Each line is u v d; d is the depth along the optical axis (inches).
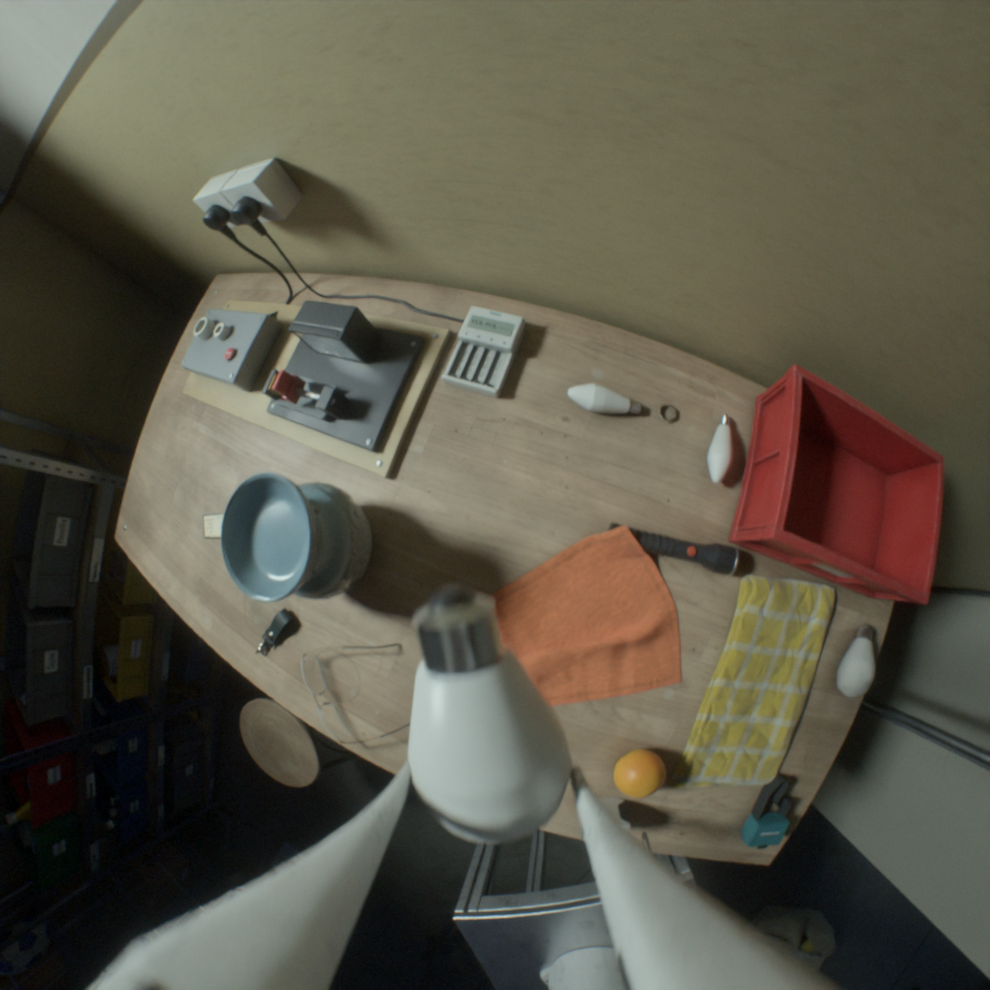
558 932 11.50
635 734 14.99
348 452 19.84
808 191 6.05
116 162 11.46
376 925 41.41
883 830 17.66
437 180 12.80
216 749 55.36
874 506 13.38
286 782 30.35
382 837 2.78
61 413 29.93
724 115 5.48
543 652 16.38
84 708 24.83
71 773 22.78
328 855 2.19
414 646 17.91
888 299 7.08
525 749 3.71
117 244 23.43
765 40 3.21
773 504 11.95
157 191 14.78
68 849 19.91
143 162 11.76
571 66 5.96
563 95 7.08
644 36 4.36
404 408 19.63
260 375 22.29
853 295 8.12
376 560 19.03
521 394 19.07
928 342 7.01
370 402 19.57
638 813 13.81
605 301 17.58
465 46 6.03
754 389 16.66
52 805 19.43
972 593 20.42
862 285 7.48
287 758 30.87
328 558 14.98
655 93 5.85
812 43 2.78
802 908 26.10
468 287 21.22
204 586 21.14
